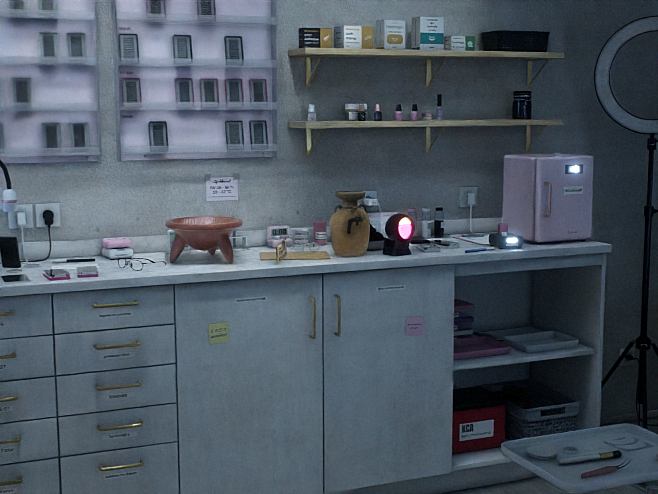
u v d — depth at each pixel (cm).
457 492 361.1
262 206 363.9
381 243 351.1
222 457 318.4
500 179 401.2
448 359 345.9
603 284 369.6
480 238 380.0
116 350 300.6
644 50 419.9
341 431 333.6
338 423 332.8
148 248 348.2
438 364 344.7
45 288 289.0
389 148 380.4
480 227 398.8
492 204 401.3
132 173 344.1
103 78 336.1
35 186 332.3
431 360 343.4
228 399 316.6
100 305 293.3
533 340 388.0
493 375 411.6
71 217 338.2
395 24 361.8
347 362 331.0
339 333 324.4
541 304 406.7
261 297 316.2
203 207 355.4
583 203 368.6
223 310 311.9
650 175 387.8
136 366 303.6
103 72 335.8
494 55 372.1
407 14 375.9
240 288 313.1
